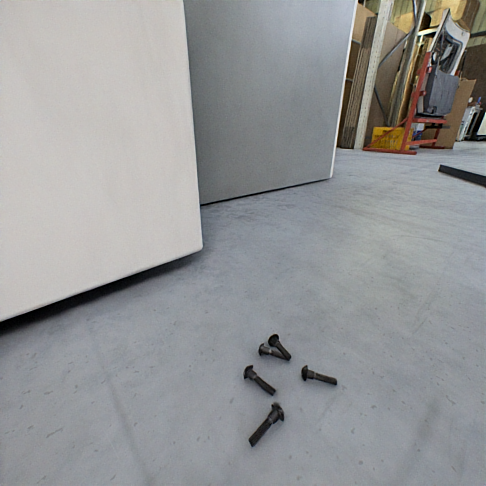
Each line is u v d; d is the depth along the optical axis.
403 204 1.014
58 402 0.280
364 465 0.232
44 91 0.291
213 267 0.545
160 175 0.415
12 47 0.267
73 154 0.327
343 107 3.560
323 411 0.273
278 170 1.149
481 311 0.428
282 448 0.242
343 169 1.813
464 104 3.504
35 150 0.301
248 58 0.867
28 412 0.272
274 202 1.006
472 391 0.300
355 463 0.233
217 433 0.253
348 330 0.382
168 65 0.370
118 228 0.395
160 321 0.394
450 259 0.594
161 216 0.439
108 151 0.352
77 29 0.295
